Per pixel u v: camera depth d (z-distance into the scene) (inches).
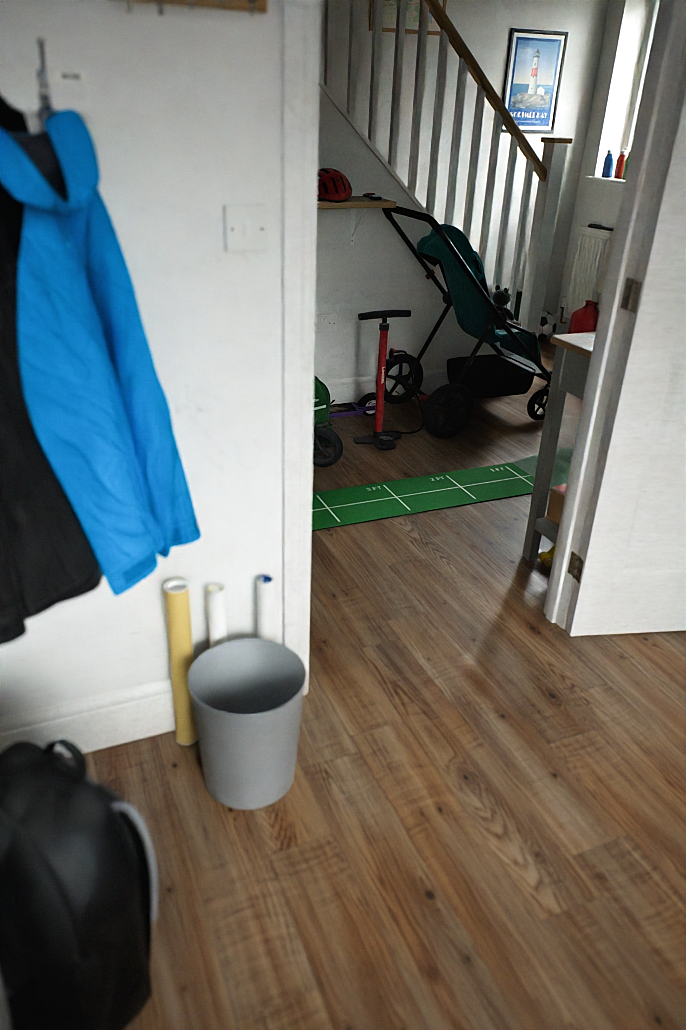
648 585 91.35
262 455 68.83
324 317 153.85
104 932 46.92
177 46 52.90
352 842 66.65
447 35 140.51
